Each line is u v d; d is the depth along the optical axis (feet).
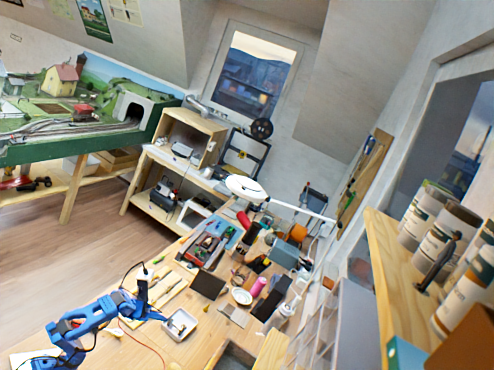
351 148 7.024
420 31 4.156
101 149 8.168
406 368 0.439
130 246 8.631
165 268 4.141
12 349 2.469
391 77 5.118
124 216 10.008
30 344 2.577
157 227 9.925
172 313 3.337
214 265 4.529
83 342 2.766
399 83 4.921
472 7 2.085
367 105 5.945
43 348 2.578
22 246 7.366
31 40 15.578
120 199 10.948
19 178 7.999
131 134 8.964
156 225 10.021
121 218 9.851
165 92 10.997
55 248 7.676
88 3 10.877
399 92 4.641
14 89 8.773
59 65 9.844
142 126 9.409
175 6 8.254
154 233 9.560
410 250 1.106
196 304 3.654
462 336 0.377
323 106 6.921
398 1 4.170
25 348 2.521
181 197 10.778
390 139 3.852
